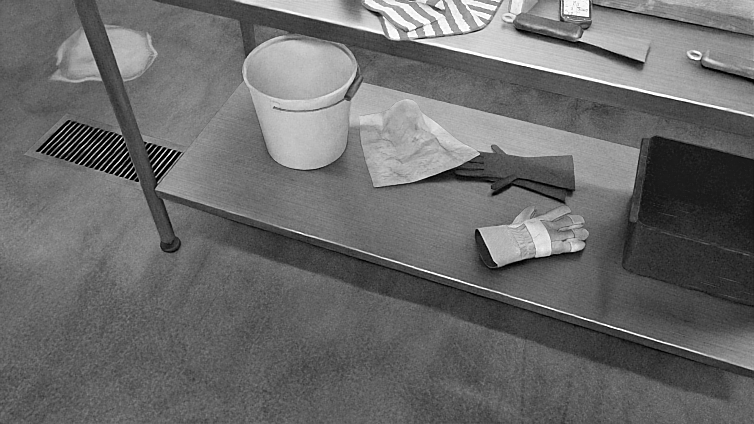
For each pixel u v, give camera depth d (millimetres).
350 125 1820
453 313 1721
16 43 2478
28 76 2349
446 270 1501
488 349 1653
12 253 1835
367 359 1632
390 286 1775
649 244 1410
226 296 1749
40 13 2610
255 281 1781
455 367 1620
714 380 1604
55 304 1727
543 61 1001
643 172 1472
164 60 2418
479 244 1543
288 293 1757
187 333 1675
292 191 1656
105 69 1392
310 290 1764
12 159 2076
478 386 1587
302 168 1699
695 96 950
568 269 1506
